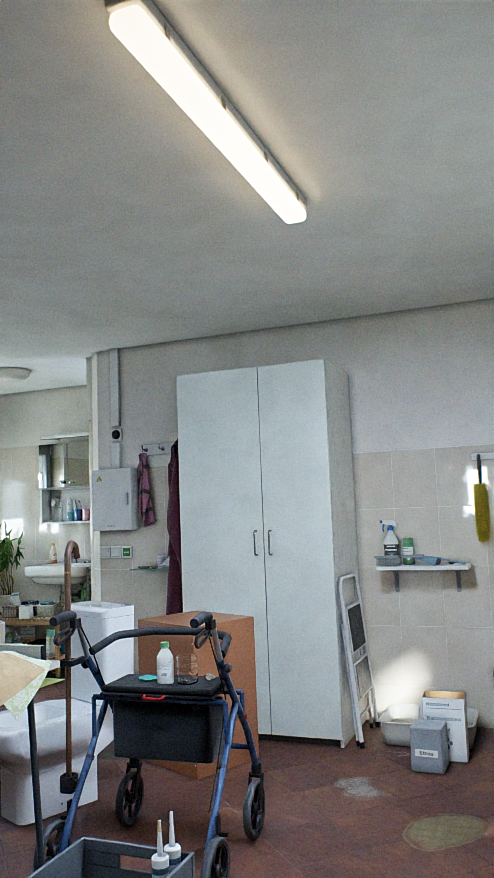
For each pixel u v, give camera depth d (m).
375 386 4.417
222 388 4.177
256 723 3.705
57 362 5.455
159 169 2.480
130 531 4.948
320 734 3.819
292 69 1.948
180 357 4.914
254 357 4.719
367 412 4.422
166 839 2.802
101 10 1.693
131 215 2.850
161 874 2.095
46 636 5.875
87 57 1.863
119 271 3.492
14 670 2.186
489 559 4.104
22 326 4.410
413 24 1.785
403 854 2.607
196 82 1.873
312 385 3.984
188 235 3.076
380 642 4.287
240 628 3.693
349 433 4.397
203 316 4.344
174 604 4.303
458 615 4.141
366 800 3.101
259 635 3.982
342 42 1.843
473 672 4.089
